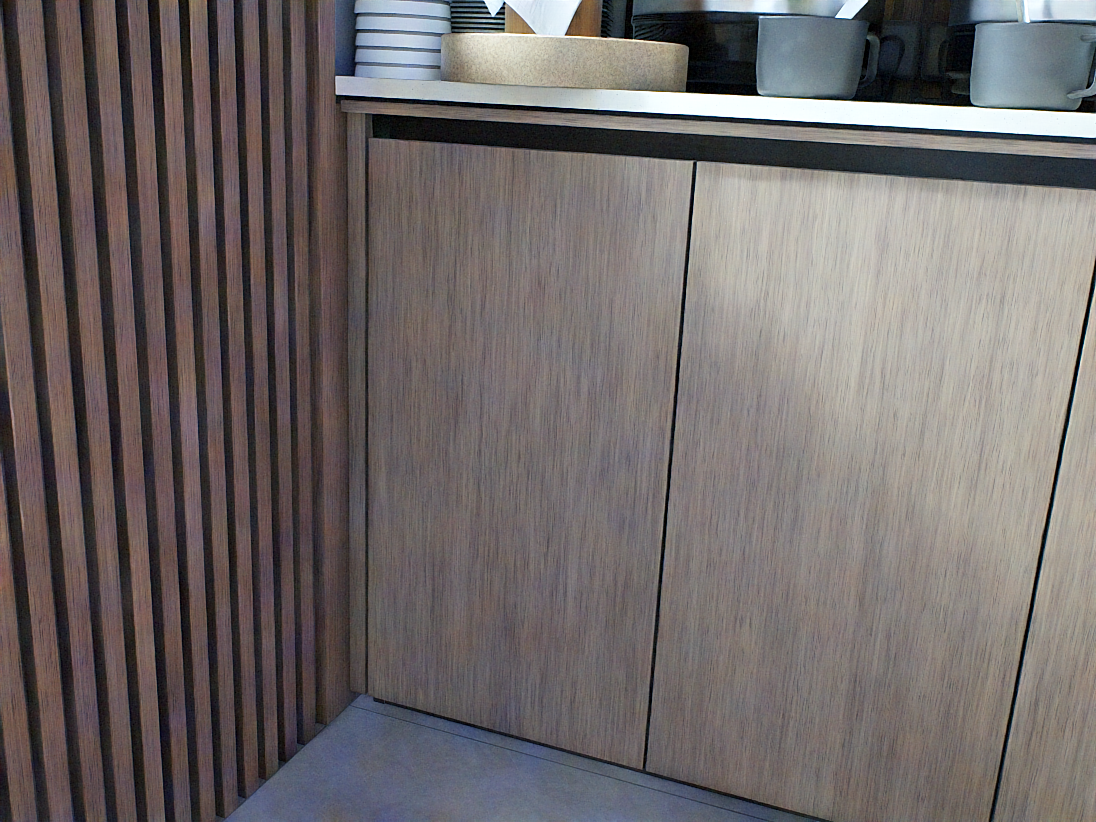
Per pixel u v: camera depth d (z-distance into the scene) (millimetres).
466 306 1376
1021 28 1136
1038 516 1184
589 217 1287
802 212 1196
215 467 1233
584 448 1364
